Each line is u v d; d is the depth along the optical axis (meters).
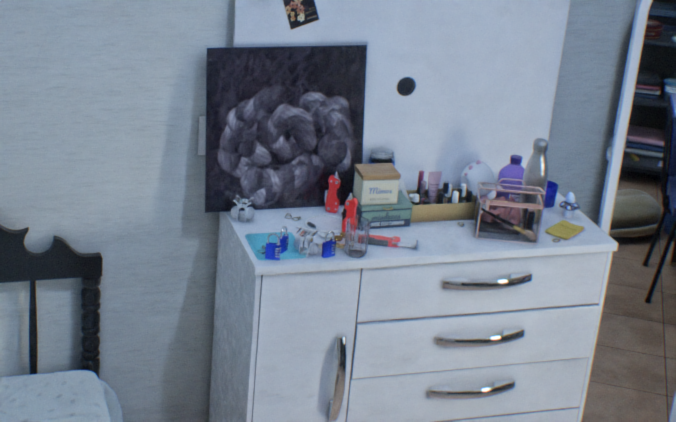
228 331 3.677
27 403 3.553
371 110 3.715
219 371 3.817
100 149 3.596
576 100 3.949
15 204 3.593
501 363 3.648
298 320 3.417
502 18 3.711
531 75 3.811
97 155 3.601
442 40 3.687
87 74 3.500
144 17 3.479
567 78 3.910
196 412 4.029
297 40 3.568
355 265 3.383
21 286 3.697
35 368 3.745
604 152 4.053
